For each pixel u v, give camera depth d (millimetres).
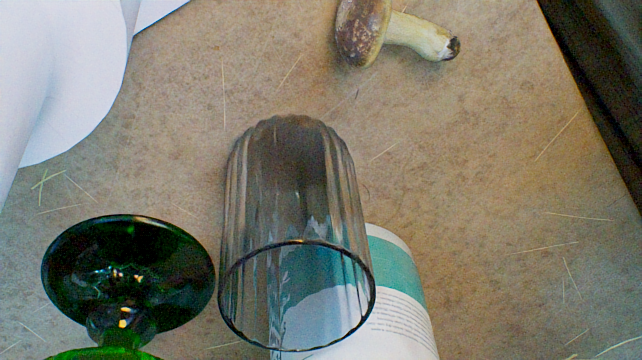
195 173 405
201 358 495
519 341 506
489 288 474
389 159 409
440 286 470
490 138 405
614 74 750
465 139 404
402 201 427
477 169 417
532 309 488
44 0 257
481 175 420
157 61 364
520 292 478
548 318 494
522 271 467
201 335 482
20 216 414
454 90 385
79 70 279
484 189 426
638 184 648
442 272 463
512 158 414
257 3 350
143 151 394
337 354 358
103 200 412
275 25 357
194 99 378
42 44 250
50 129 294
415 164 412
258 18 354
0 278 440
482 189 426
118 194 410
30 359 482
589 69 773
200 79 371
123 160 397
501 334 501
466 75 381
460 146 407
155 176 405
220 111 383
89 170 399
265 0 349
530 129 403
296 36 361
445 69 378
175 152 396
